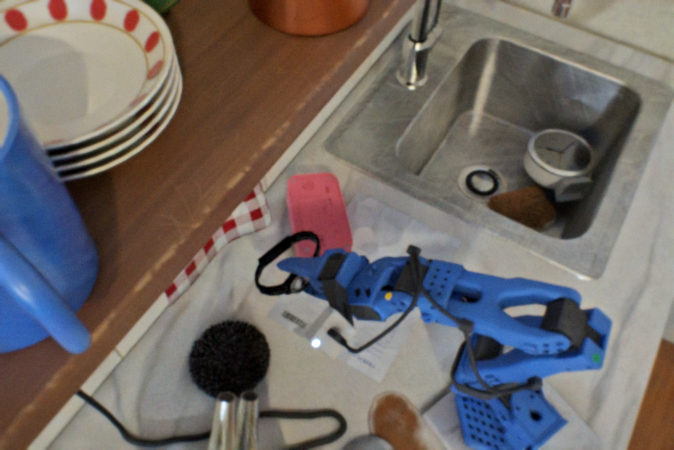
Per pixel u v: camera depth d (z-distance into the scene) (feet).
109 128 0.869
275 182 2.868
